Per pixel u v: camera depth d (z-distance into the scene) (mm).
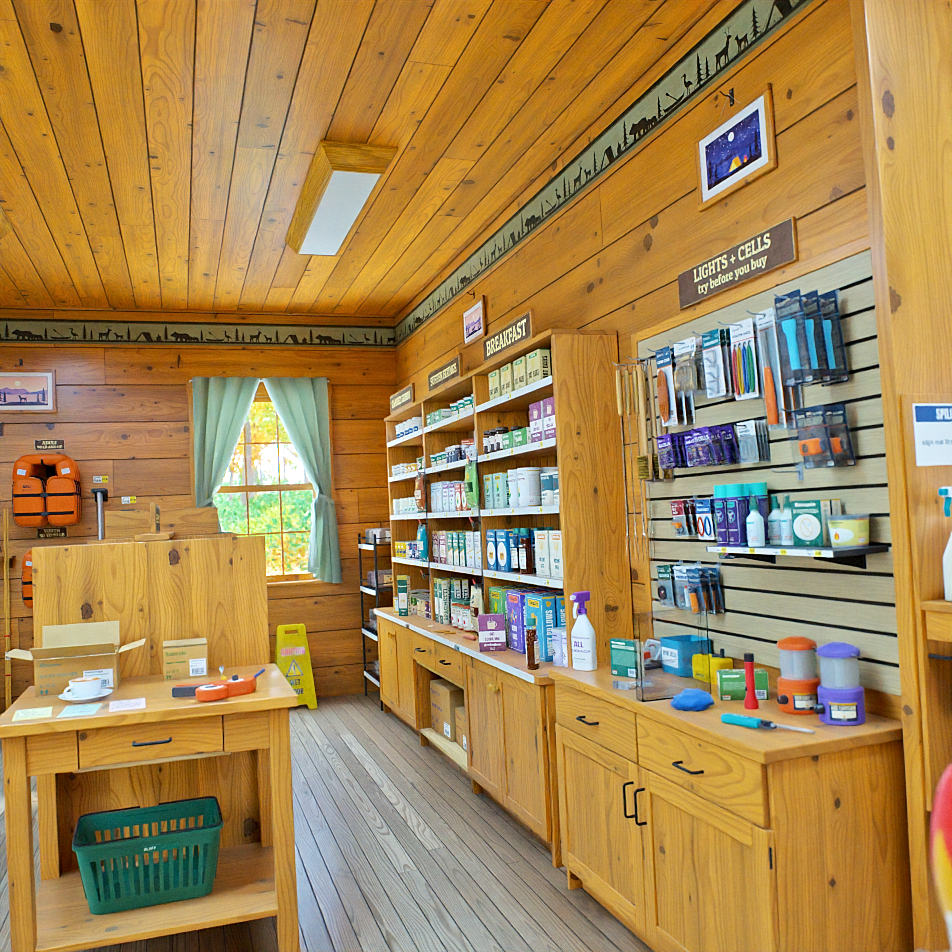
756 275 2652
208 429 6476
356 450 6957
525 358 3779
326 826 3882
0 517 6098
